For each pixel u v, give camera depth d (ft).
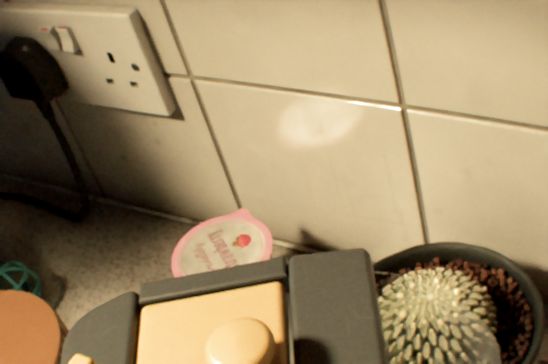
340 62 1.585
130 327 1.042
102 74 1.972
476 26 1.349
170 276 2.163
